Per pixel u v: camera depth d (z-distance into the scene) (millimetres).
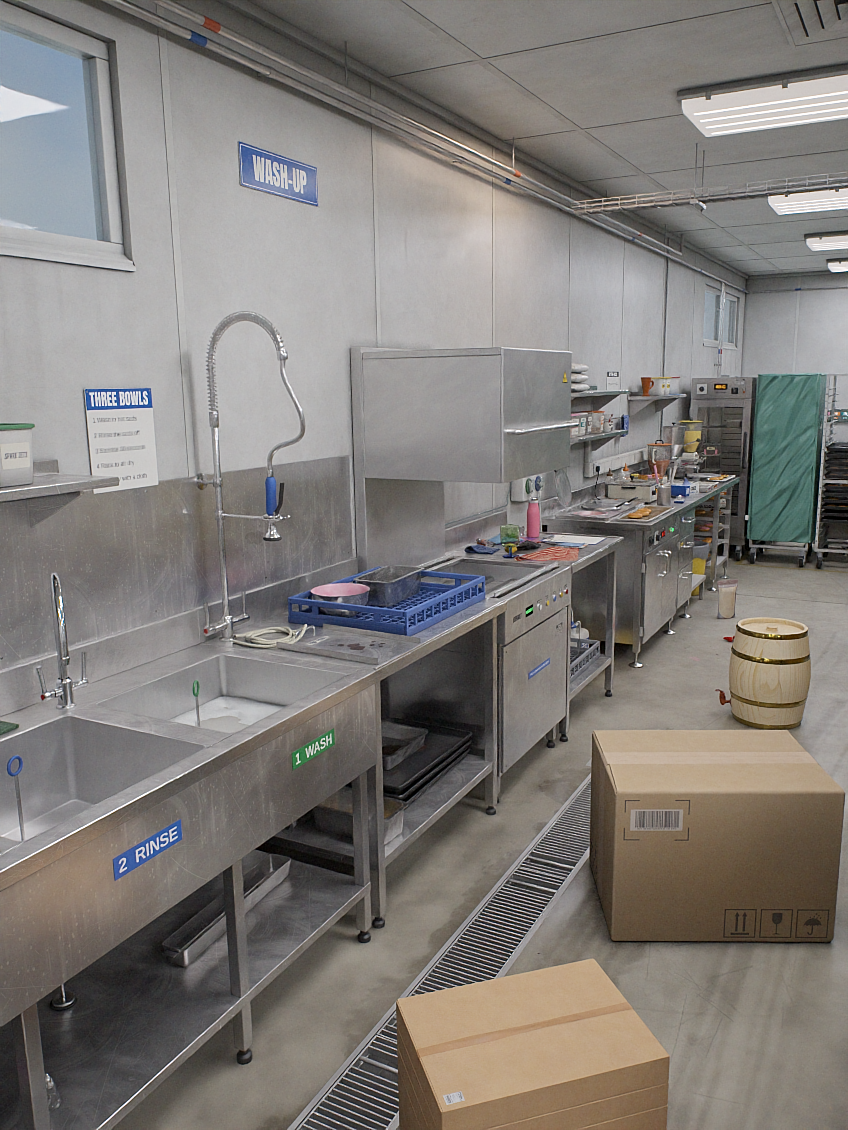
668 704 5055
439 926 3024
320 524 3713
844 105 4024
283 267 3373
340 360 3748
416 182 4167
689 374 9221
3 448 2195
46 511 2454
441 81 3890
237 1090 2333
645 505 6246
